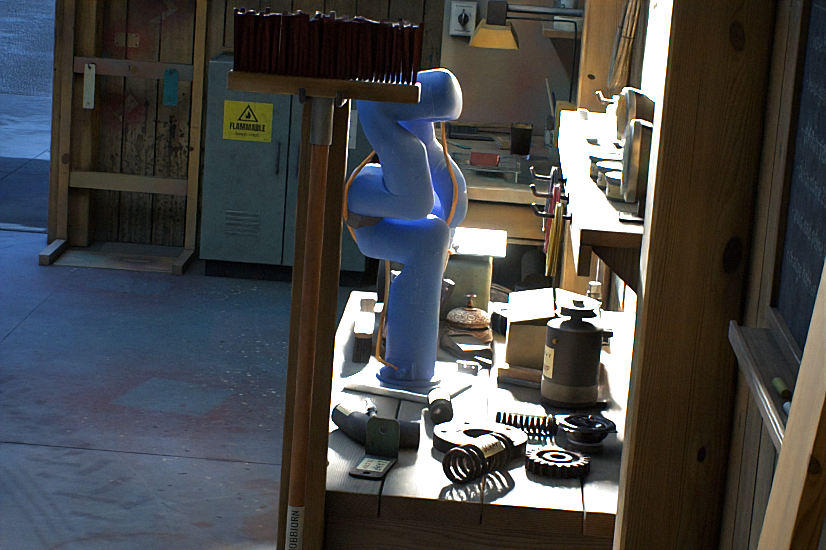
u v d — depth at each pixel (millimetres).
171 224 9197
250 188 8510
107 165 9157
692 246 2847
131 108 9097
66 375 6969
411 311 3772
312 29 2959
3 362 7076
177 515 5642
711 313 2865
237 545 5440
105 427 6407
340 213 3087
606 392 3908
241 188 8512
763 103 2805
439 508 3206
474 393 3833
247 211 8531
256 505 5772
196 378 7049
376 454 3386
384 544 3254
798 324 2332
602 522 3197
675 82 2801
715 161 2821
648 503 2927
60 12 8843
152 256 8940
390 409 3686
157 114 9099
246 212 8528
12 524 5477
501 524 3206
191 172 8877
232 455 6215
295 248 3101
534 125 7313
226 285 8507
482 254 4266
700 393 2890
